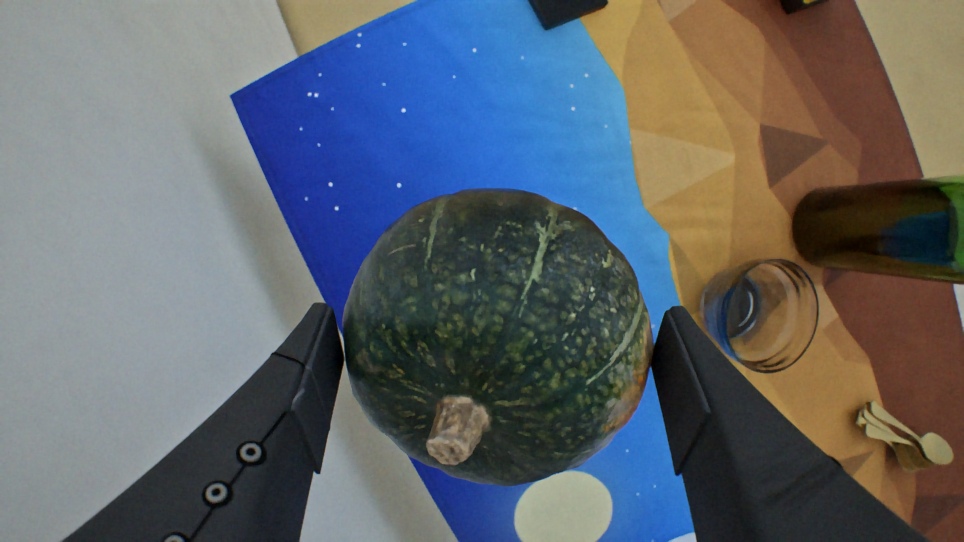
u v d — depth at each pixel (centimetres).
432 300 9.9
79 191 23.0
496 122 42.7
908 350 47.0
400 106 42.2
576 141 43.2
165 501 7.2
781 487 7.5
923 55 140.5
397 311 10.2
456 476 12.2
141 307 25.4
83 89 25.9
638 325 10.9
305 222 42.4
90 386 18.9
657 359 12.1
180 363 27.1
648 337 11.3
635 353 10.7
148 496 7.2
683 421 10.2
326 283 42.9
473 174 42.9
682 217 44.2
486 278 9.8
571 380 9.9
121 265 24.9
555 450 10.7
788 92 44.0
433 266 10.1
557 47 42.5
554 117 43.0
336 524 37.0
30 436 14.5
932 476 48.7
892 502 48.5
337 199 42.4
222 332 33.9
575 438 10.6
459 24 41.9
